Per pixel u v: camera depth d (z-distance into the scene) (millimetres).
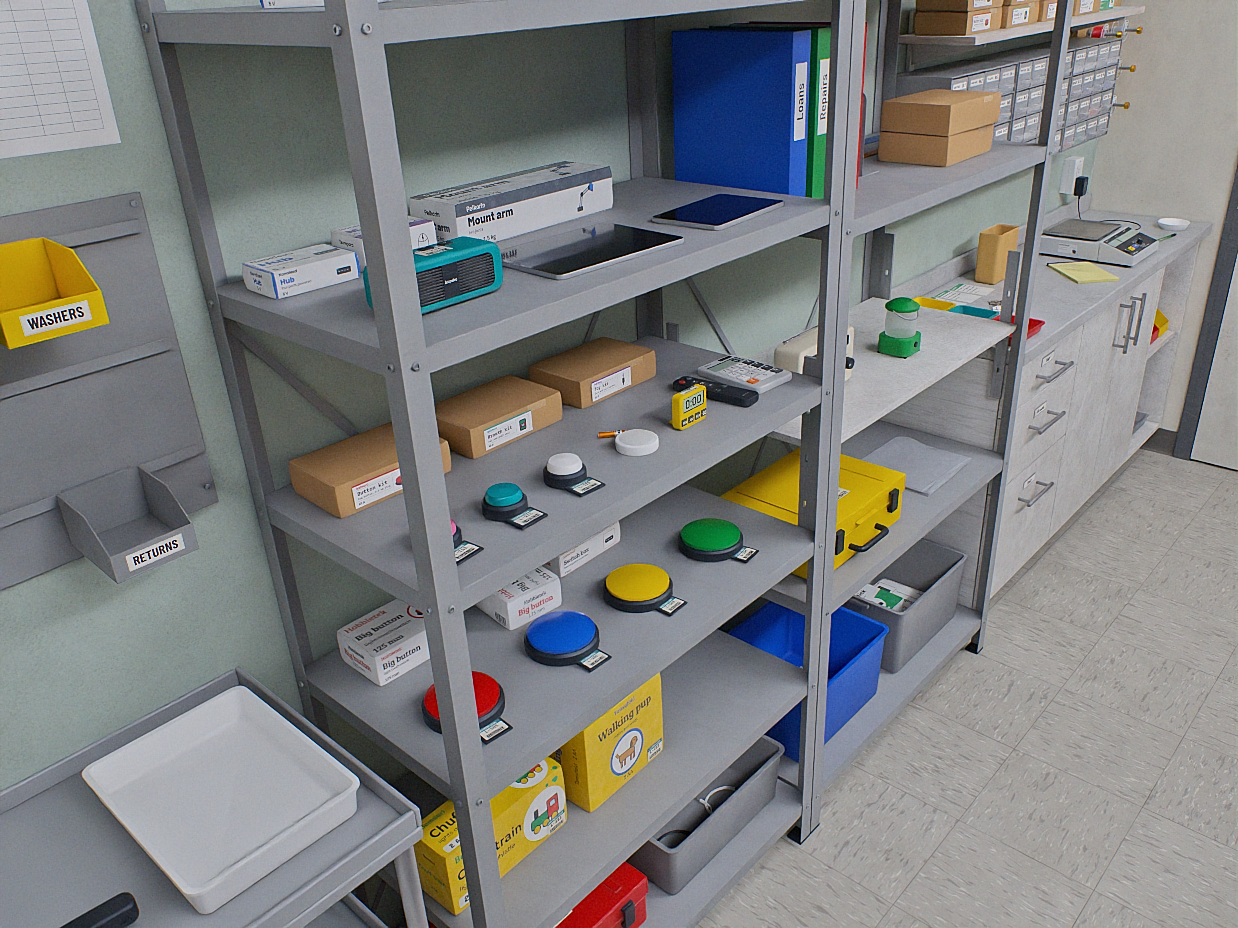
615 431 1628
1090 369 3028
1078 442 3142
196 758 1386
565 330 1894
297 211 1425
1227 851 2215
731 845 2138
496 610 1722
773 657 2159
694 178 1898
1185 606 3029
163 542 1245
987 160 2131
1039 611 3039
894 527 2312
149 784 1345
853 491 2225
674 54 1829
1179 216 3594
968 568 2830
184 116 1271
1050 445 2941
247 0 1294
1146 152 3592
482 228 1485
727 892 2067
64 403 1252
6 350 1187
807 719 2122
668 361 1930
